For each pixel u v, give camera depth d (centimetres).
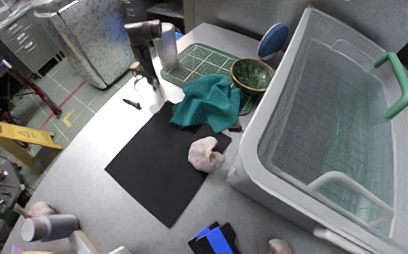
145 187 22.2
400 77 9.4
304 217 12.4
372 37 21.9
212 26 42.6
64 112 135.2
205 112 27.4
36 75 165.9
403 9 13.0
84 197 21.3
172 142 25.4
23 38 110.3
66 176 22.6
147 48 22.6
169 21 164.6
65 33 81.0
